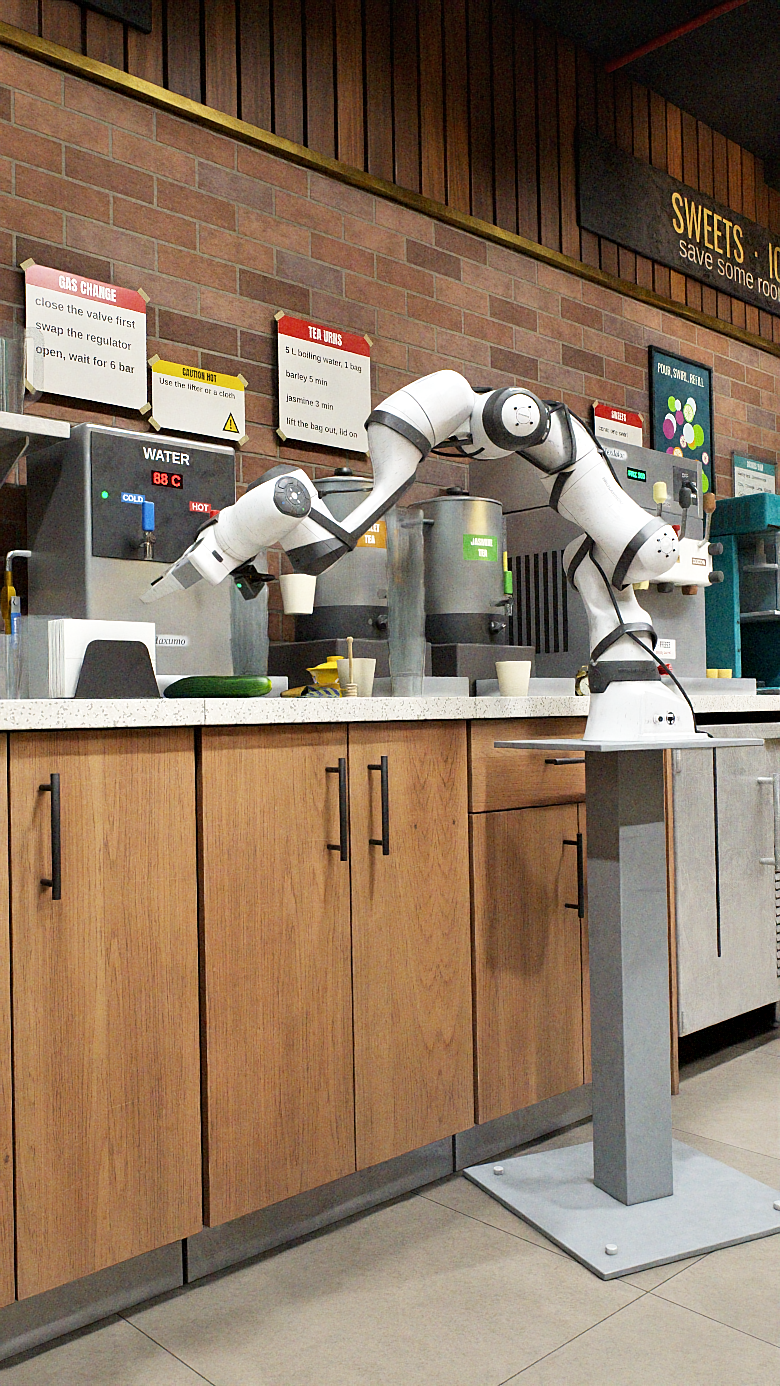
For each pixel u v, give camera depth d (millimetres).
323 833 1877
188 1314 1655
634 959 1978
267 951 1793
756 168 4380
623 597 2055
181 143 2613
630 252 3789
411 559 2745
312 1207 1916
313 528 1815
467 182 3249
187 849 1697
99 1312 1644
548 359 3508
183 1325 1625
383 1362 1523
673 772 2586
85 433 2080
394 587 2404
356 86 2964
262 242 2765
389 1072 1963
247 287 2731
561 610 2892
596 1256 1782
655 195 3863
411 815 2015
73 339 2388
